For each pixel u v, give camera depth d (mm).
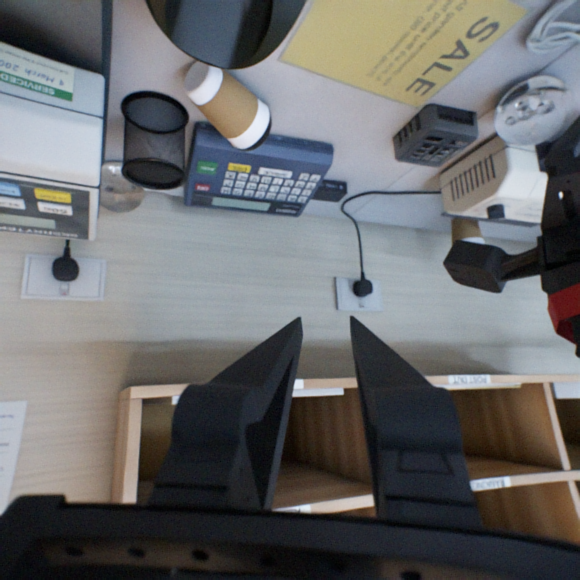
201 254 803
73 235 535
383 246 984
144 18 430
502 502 706
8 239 685
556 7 441
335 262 920
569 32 465
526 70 527
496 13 447
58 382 662
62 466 639
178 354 741
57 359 669
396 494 95
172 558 98
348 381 520
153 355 724
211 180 649
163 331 740
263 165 628
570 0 435
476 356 1009
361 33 455
